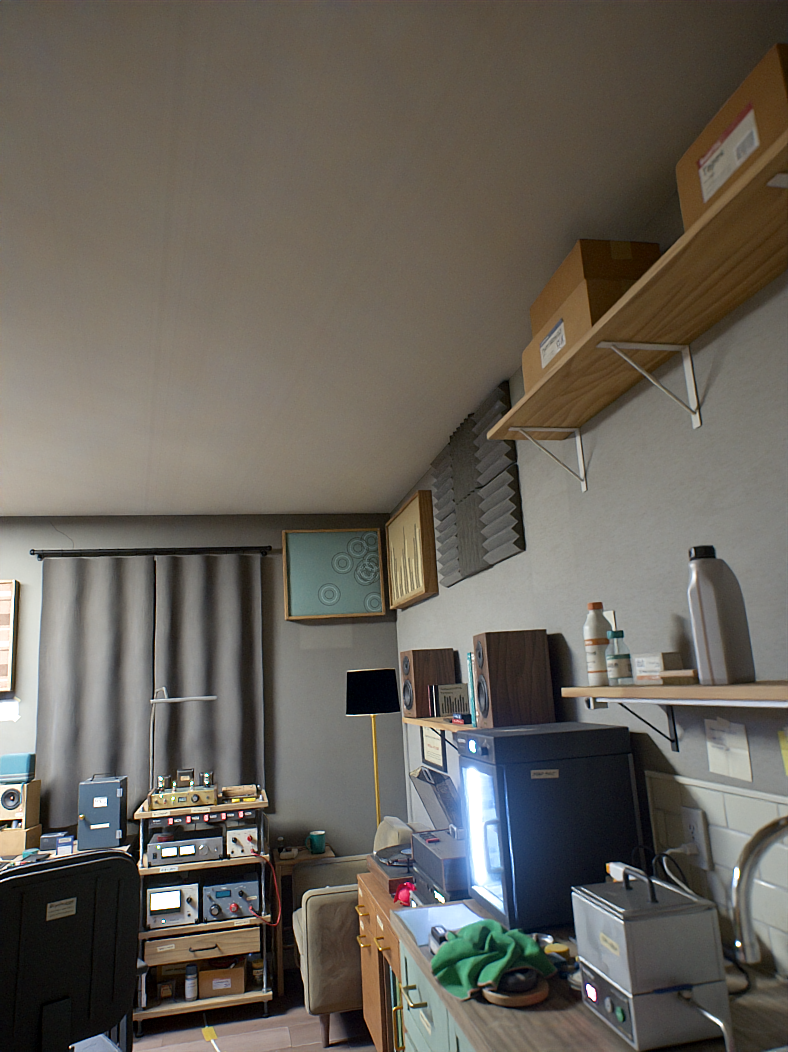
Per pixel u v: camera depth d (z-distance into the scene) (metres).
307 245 1.704
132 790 3.799
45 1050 1.788
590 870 1.641
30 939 1.811
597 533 1.943
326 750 4.082
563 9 1.136
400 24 1.145
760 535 1.345
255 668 4.067
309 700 4.120
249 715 3.992
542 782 1.661
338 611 4.204
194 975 3.251
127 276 1.786
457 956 1.355
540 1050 1.096
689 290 1.322
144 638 3.939
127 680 3.923
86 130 1.320
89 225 1.585
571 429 2.032
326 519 4.368
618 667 1.526
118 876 1.960
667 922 1.110
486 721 2.166
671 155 1.476
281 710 4.076
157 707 3.880
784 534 1.287
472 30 1.163
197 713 3.925
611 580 1.874
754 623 1.364
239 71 1.214
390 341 2.210
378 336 2.173
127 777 3.695
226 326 2.060
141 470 3.325
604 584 1.910
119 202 1.517
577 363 1.607
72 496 3.682
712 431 1.475
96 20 1.107
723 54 1.238
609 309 1.510
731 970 1.339
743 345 1.384
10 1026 1.766
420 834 2.284
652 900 1.156
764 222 1.129
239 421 2.792
